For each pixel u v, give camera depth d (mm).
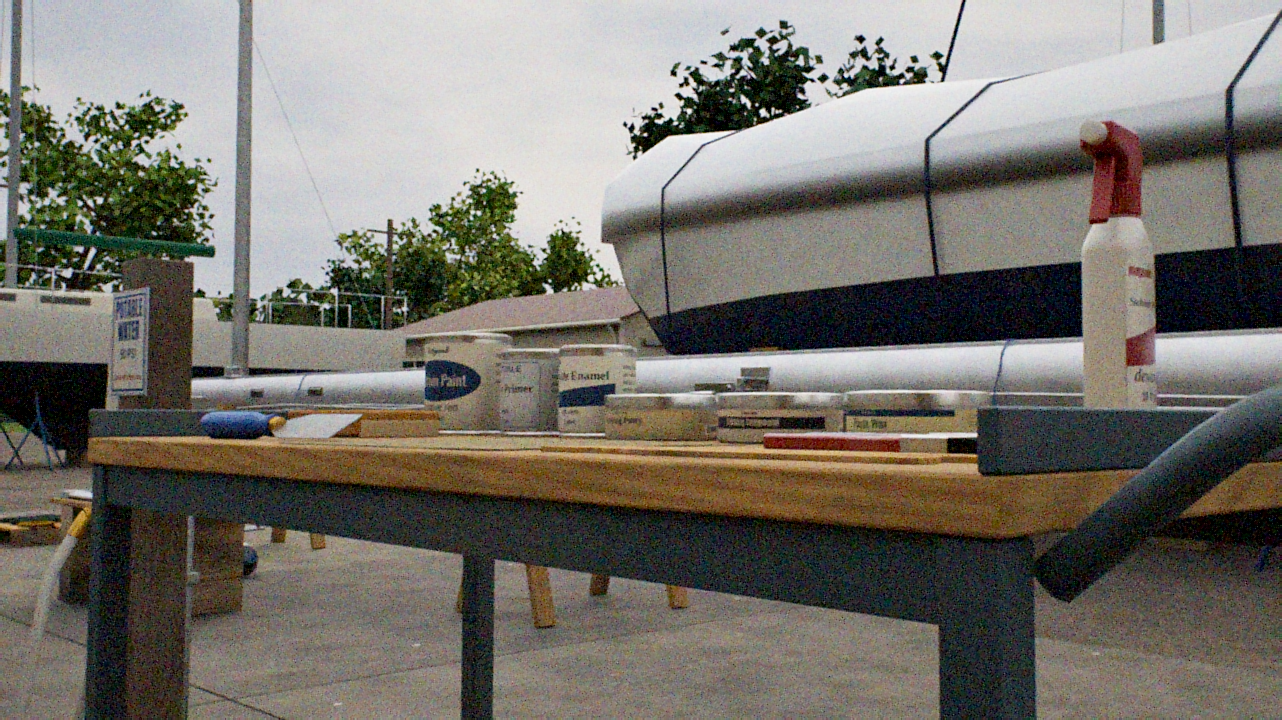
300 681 3856
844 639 4606
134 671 2304
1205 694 3755
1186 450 521
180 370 2380
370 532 930
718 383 4598
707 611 5243
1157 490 527
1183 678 3980
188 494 1169
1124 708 3560
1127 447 619
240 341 8888
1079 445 586
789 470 625
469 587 1645
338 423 1183
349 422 1178
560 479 757
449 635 4654
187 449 1155
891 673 4005
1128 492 538
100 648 1310
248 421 1230
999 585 543
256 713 3447
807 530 625
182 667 2365
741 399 1122
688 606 5378
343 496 961
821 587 617
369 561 7004
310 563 6899
